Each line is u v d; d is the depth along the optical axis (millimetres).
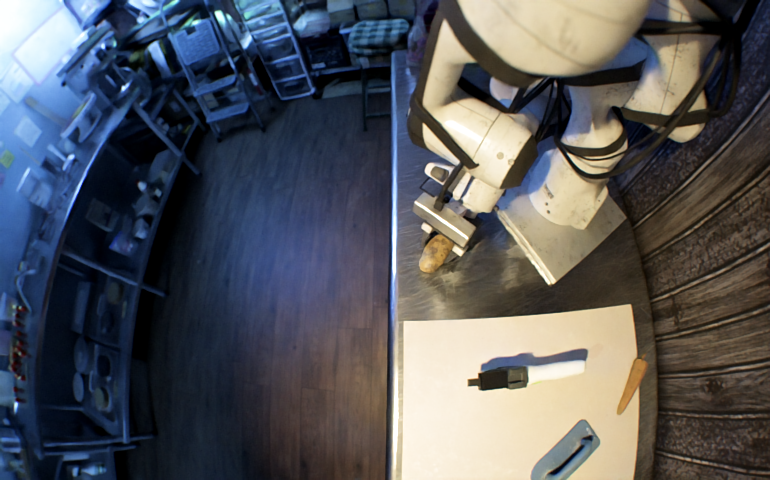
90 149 968
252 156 1942
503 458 389
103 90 1202
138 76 1269
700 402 255
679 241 373
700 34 92
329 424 1218
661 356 399
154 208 1478
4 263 639
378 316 1402
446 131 324
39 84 692
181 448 1183
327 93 2111
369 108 1979
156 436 1203
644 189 475
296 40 1598
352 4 1382
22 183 687
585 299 478
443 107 310
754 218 178
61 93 923
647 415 359
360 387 1278
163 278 1642
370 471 1108
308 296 1481
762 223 161
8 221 669
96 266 1006
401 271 546
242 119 2155
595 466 344
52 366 930
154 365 1404
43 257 711
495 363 458
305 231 1633
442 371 465
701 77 108
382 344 1347
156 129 1399
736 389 177
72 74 894
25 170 769
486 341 475
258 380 1331
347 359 1336
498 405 429
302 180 1782
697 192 311
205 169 1978
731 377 196
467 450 405
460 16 153
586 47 108
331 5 1389
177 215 1839
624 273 482
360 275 1494
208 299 1540
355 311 1424
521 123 315
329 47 1702
